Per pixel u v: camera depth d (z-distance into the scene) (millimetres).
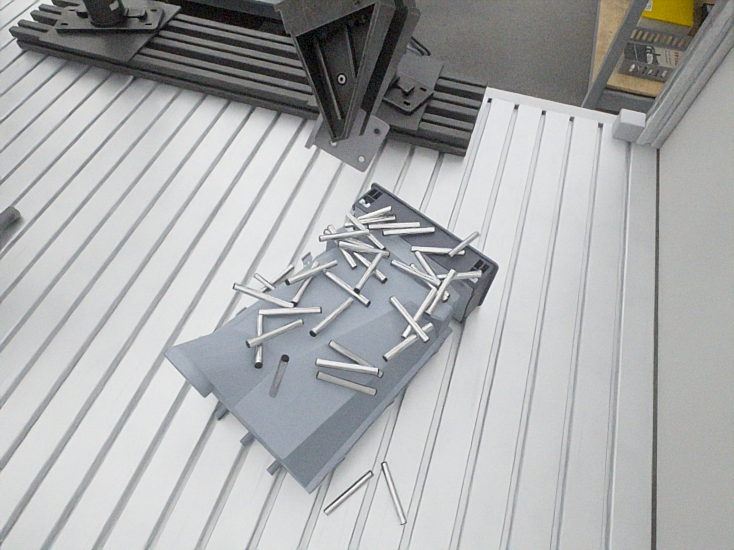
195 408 569
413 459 541
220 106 860
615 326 647
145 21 903
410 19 330
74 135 815
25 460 535
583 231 719
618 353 619
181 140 812
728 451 432
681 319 580
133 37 891
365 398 499
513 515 514
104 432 552
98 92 877
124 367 595
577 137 829
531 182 783
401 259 589
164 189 764
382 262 568
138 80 897
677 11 2069
